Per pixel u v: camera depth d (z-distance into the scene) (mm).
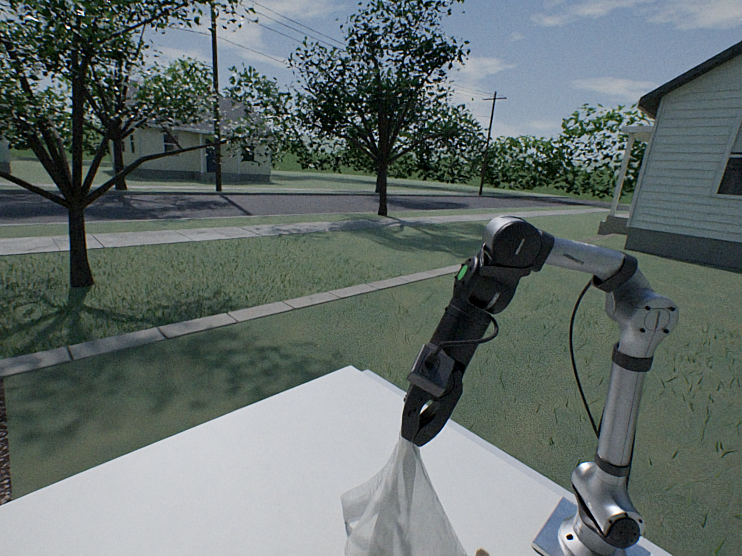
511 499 791
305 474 812
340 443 911
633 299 540
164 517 692
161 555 628
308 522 704
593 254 524
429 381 421
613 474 619
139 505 711
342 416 1009
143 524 676
